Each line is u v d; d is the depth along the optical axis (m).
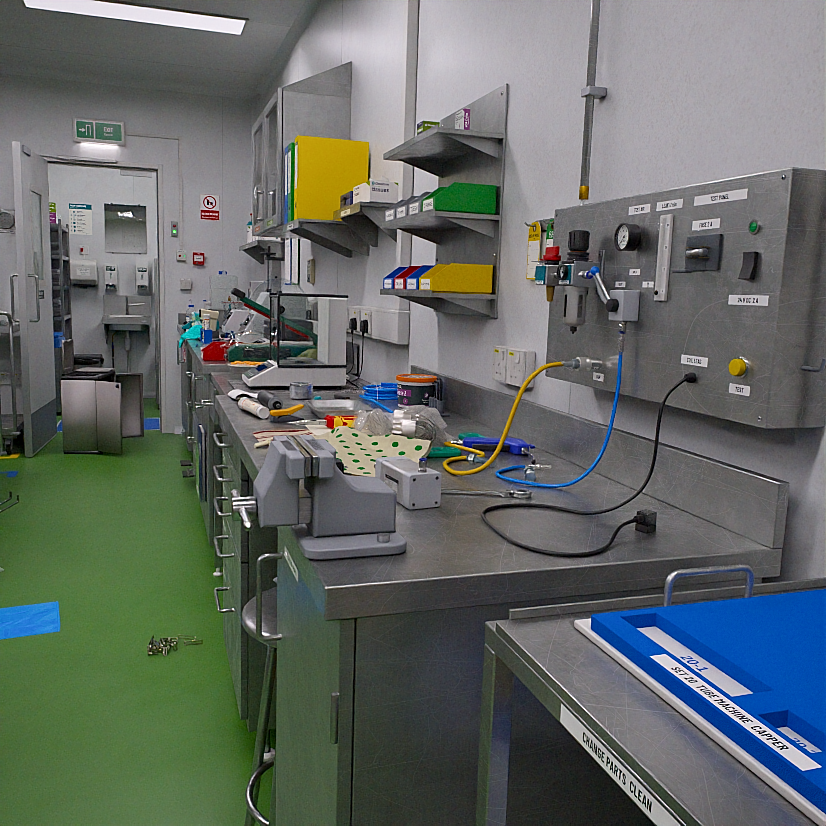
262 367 2.813
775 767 0.538
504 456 1.605
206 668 2.530
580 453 1.531
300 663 1.145
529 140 1.886
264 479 0.991
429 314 2.583
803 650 0.701
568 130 1.711
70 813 1.821
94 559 3.484
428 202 2.036
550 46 1.781
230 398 2.296
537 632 0.773
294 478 0.943
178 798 1.887
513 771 0.997
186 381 5.366
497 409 1.896
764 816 0.508
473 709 0.965
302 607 1.122
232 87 6.134
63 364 5.475
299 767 1.167
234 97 6.238
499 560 0.978
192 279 6.349
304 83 3.455
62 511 4.189
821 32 1.066
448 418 2.064
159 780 1.953
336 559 0.962
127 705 2.294
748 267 1.053
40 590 3.118
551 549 1.027
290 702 1.237
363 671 0.912
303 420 1.842
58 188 7.874
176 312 6.350
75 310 8.091
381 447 1.578
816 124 1.076
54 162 5.965
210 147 6.240
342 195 3.077
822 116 1.067
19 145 5.104
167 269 6.279
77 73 5.849
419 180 2.657
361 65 3.349
